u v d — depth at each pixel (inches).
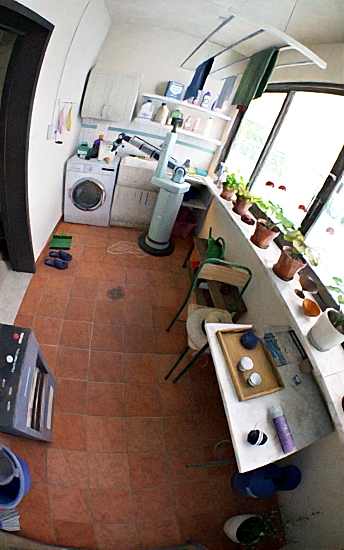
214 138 102.34
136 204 103.77
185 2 28.31
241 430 27.66
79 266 82.72
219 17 34.78
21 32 15.25
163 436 47.43
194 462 43.60
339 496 20.05
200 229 118.62
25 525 16.14
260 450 25.43
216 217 100.50
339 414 23.72
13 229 57.93
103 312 71.02
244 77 30.15
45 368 37.75
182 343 71.63
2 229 71.95
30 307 62.06
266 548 22.12
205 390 60.99
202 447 47.34
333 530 14.31
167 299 84.42
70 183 87.50
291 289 44.98
